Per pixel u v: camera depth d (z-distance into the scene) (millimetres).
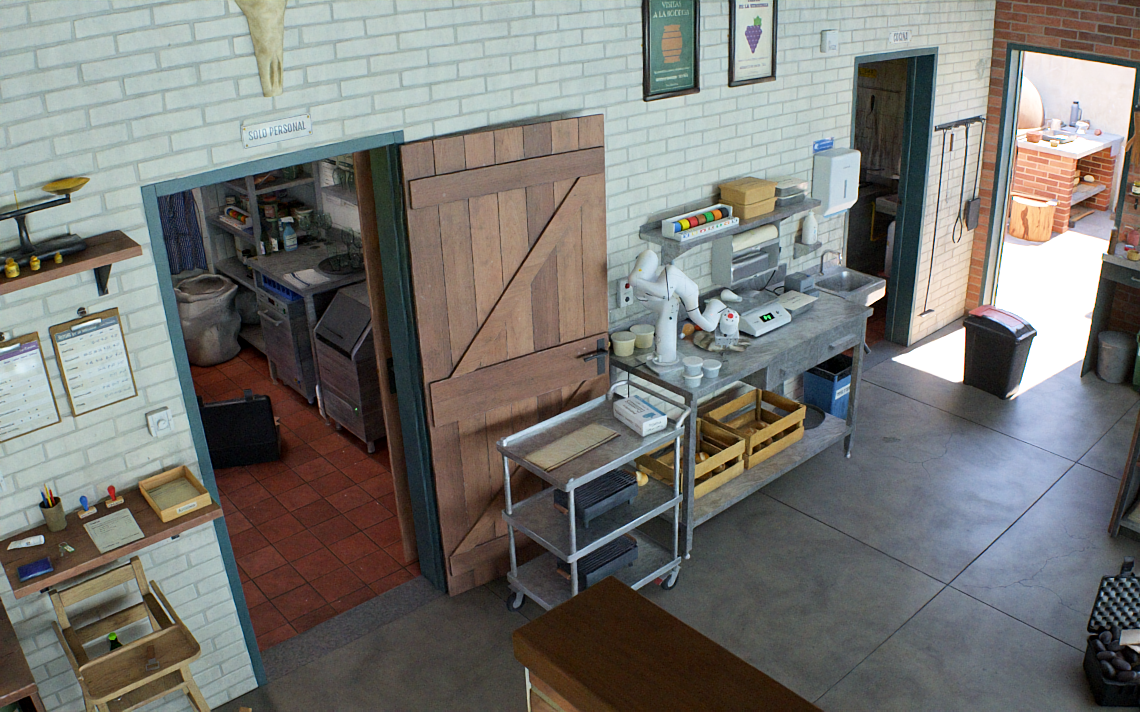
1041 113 9429
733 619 4074
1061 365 6231
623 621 844
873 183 7263
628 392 4336
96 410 2959
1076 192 9243
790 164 5018
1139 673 3353
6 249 2610
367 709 3636
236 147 3014
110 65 2650
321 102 3169
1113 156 9388
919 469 5112
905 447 5333
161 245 2945
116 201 2800
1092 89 9446
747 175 4804
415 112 3426
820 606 4122
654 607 861
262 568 4483
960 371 6197
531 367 4035
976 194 6630
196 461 3270
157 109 2795
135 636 3290
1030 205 8586
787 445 4980
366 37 3199
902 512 4748
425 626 4091
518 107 3727
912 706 3535
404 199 3478
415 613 4173
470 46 3489
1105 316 6050
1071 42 5735
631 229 4368
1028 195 8778
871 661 3784
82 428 2945
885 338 6693
